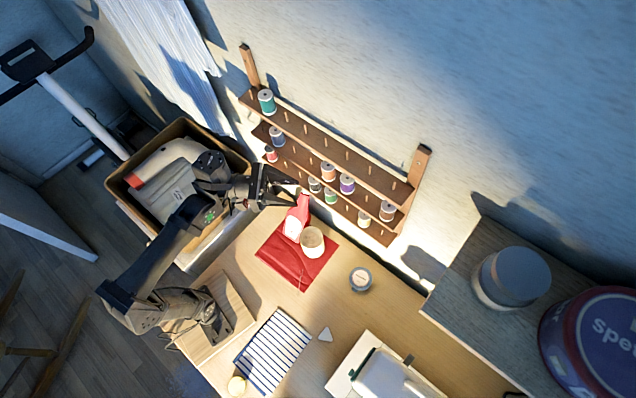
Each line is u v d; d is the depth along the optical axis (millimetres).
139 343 1748
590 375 380
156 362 1699
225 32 706
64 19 1761
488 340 474
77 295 1891
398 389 704
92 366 1711
